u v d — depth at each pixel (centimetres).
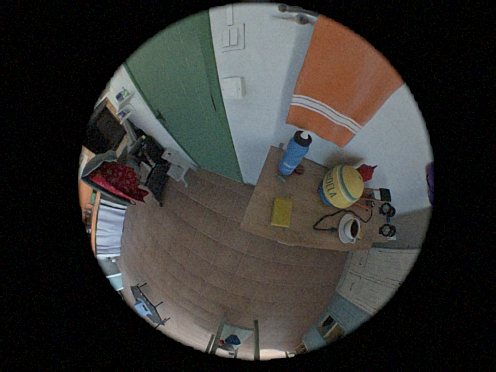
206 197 117.9
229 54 11.5
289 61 11.4
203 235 97.9
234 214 111.3
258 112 31.8
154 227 90.3
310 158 44.3
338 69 5.9
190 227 100.1
